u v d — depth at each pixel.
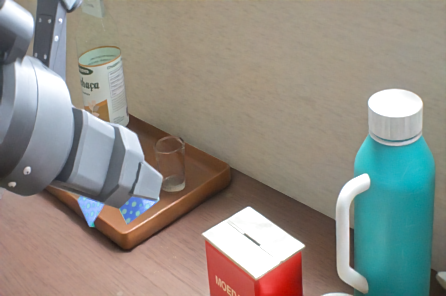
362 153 0.771
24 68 0.524
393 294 0.782
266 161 1.103
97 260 0.977
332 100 0.961
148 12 1.228
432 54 0.814
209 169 1.139
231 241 0.812
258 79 1.063
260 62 1.049
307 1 0.943
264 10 1.010
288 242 0.800
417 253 0.768
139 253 0.982
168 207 1.020
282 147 1.066
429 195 0.754
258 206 1.049
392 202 0.743
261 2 1.010
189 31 1.156
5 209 1.109
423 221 0.758
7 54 0.510
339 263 0.764
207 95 1.168
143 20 1.247
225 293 0.823
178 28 1.176
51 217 1.078
